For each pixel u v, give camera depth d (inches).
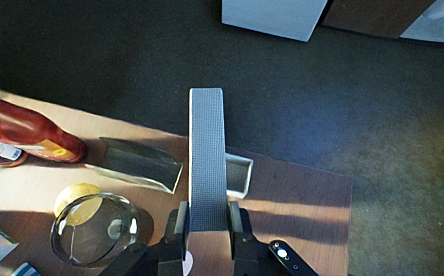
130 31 60.65
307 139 51.94
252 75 57.21
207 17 62.82
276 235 17.52
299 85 56.52
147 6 63.52
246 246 5.74
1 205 17.88
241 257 5.44
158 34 60.58
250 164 17.52
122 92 54.79
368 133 52.73
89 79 55.70
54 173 18.69
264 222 17.80
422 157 51.16
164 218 17.73
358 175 49.52
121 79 55.93
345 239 17.56
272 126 52.81
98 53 58.18
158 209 17.94
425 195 48.52
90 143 19.56
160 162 18.99
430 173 50.05
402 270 43.99
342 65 58.63
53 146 15.97
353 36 61.65
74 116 20.33
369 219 46.67
